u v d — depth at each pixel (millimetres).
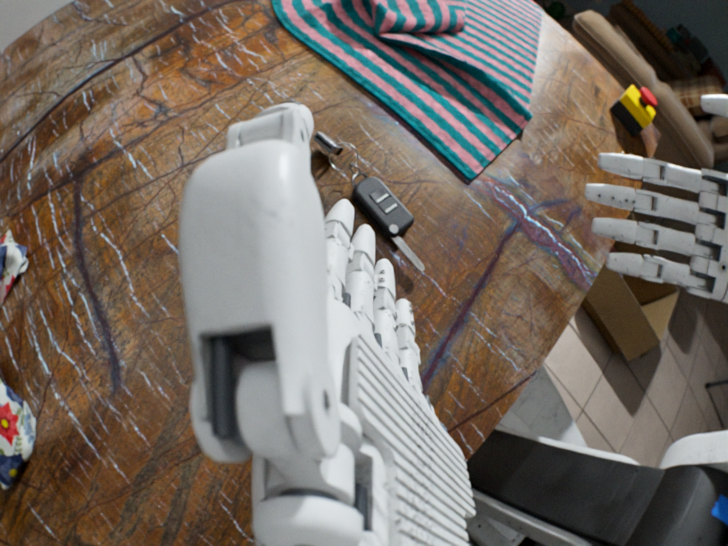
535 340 352
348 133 369
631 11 1139
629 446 1154
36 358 229
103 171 293
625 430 1169
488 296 353
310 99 372
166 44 353
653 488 276
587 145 477
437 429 111
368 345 92
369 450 71
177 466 242
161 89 333
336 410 54
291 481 53
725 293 152
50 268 254
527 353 346
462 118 412
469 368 326
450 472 100
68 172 282
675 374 1333
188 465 245
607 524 284
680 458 270
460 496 98
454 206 373
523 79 478
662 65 1203
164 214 298
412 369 161
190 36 364
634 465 324
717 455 220
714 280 159
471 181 389
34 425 207
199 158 322
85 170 288
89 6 347
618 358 1252
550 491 386
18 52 295
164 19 365
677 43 1406
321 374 50
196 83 345
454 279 348
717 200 150
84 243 271
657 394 1266
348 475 58
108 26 343
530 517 377
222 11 389
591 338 1240
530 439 496
